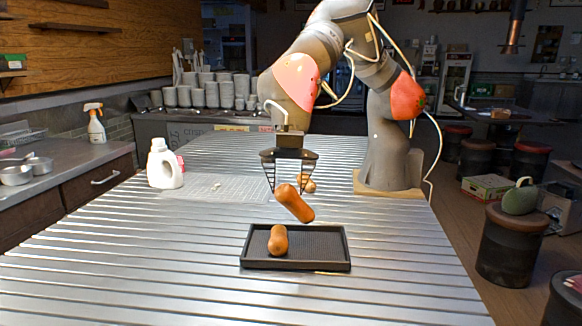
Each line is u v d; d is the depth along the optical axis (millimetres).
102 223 1153
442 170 4089
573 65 6853
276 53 7814
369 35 1097
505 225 1973
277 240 930
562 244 2549
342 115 7409
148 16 3183
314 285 871
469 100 7040
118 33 2793
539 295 2015
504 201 2012
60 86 2267
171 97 3296
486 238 2119
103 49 2637
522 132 6030
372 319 765
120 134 2949
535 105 6861
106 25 2652
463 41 7119
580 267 2280
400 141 1374
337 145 2113
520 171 3570
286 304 797
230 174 1605
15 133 1963
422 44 7263
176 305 790
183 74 3380
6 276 884
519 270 2022
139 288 845
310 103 865
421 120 6969
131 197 1355
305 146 2088
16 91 1970
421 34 7203
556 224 2718
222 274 901
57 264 934
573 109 6773
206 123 2945
